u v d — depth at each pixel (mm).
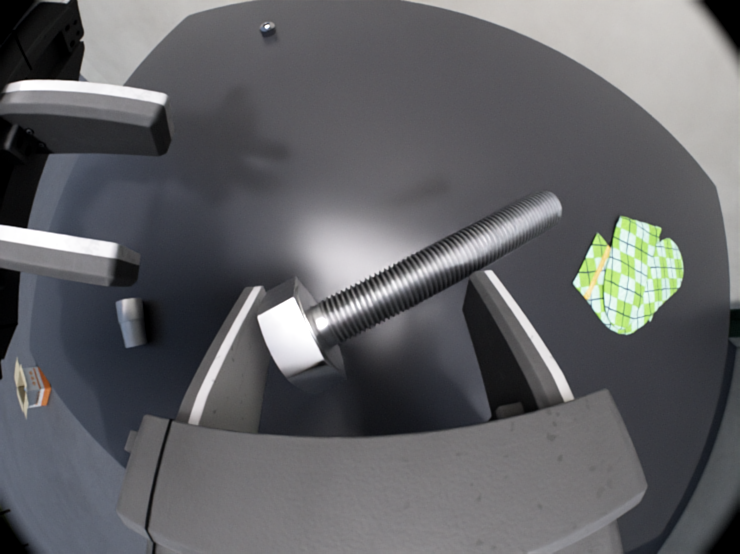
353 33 262
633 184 224
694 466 150
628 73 270
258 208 226
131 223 230
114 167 246
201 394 54
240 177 232
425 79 245
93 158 253
